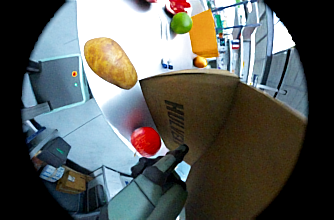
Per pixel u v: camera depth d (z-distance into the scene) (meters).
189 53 0.221
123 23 0.050
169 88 0.072
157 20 0.084
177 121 0.095
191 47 0.220
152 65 0.137
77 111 0.373
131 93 0.125
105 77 0.058
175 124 0.104
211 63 1.578
